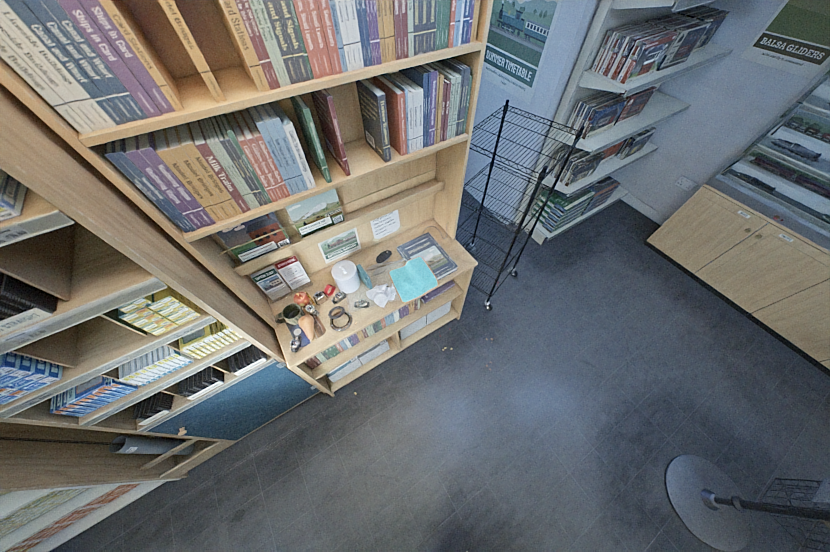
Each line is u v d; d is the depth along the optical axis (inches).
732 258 83.57
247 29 22.94
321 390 71.59
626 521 60.60
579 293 92.81
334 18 25.59
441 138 42.68
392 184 53.85
